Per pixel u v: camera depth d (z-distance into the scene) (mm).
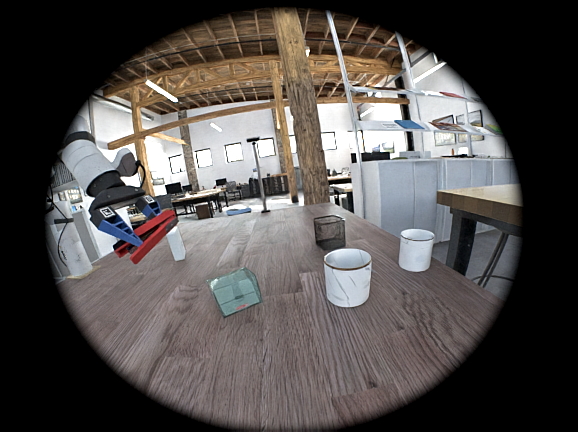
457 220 446
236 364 228
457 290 293
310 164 1810
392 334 242
